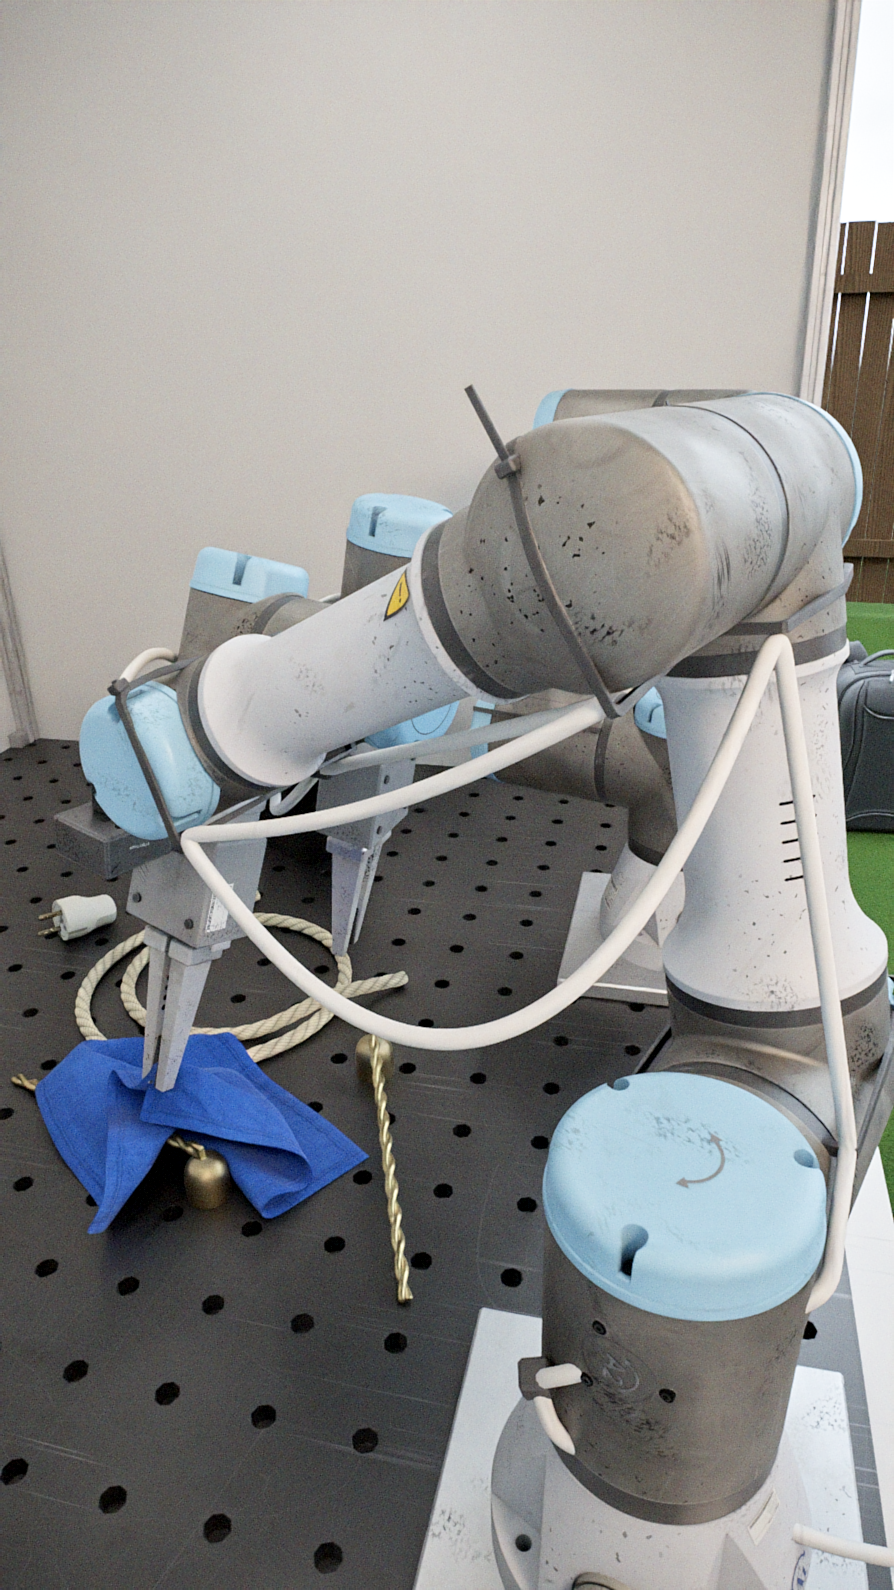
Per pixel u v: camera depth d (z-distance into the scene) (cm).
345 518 109.6
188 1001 57.9
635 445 24.4
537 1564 36.7
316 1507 42.2
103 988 78.5
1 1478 43.7
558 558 25.5
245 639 39.1
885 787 270.4
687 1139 32.2
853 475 35.2
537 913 87.4
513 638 27.9
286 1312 51.2
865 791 271.7
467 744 34.4
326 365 103.4
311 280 100.3
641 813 74.9
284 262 100.2
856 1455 43.5
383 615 31.7
